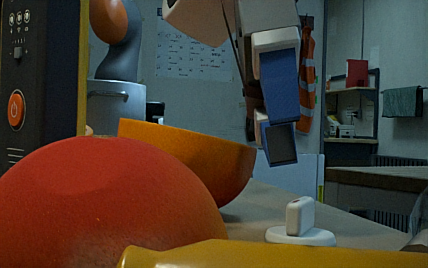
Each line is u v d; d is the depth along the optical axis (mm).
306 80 4424
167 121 4385
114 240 187
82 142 224
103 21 2138
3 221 198
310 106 4425
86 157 214
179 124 4403
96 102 973
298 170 2923
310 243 326
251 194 603
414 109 5604
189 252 166
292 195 609
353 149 6575
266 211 483
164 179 211
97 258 184
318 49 4618
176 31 4392
